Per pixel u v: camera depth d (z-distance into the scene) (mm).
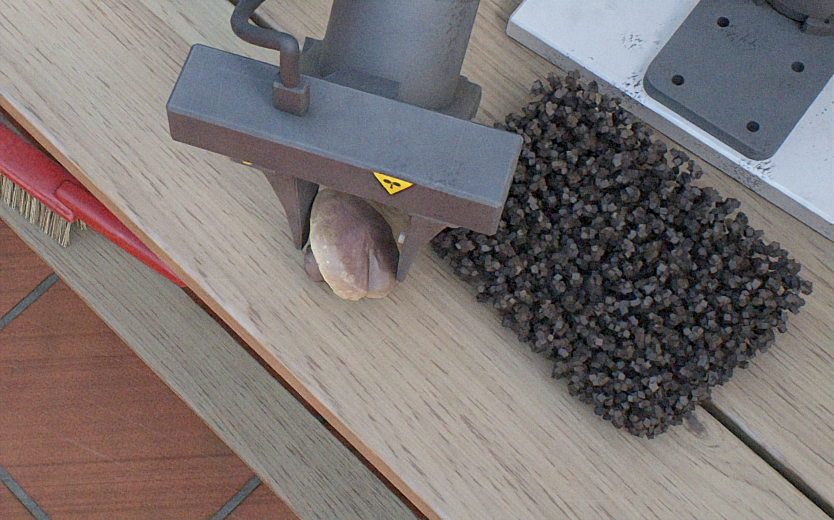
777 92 709
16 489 1490
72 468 1493
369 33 591
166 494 1476
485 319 699
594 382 652
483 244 686
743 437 676
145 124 754
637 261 674
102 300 1319
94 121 756
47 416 1517
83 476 1489
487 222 528
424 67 592
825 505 659
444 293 706
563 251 681
